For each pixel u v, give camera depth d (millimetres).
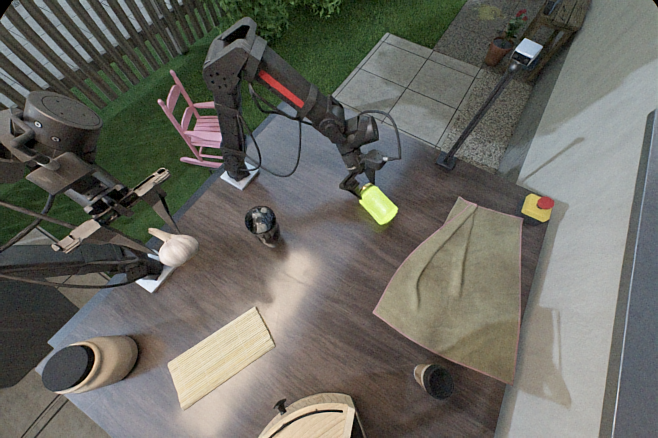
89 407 564
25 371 1305
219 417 561
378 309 661
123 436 545
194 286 673
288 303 662
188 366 589
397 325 647
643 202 611
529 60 519
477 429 566
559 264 802
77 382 481
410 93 2246
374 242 738
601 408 502
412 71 2366
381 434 556
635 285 530
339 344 626
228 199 781
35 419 1253
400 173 838
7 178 298
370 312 659
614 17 1506
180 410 564
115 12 1789
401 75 2339
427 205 792
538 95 2035
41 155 242
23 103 1631
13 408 1266
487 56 2384
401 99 2213
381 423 564
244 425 556
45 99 293
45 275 461
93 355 505
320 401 519
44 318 1230
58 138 298
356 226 756
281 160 846
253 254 713
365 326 645
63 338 619
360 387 590
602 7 1805
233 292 669
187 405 559
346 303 666
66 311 1347
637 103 897
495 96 609
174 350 611
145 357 604
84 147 322
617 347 490
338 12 2550
